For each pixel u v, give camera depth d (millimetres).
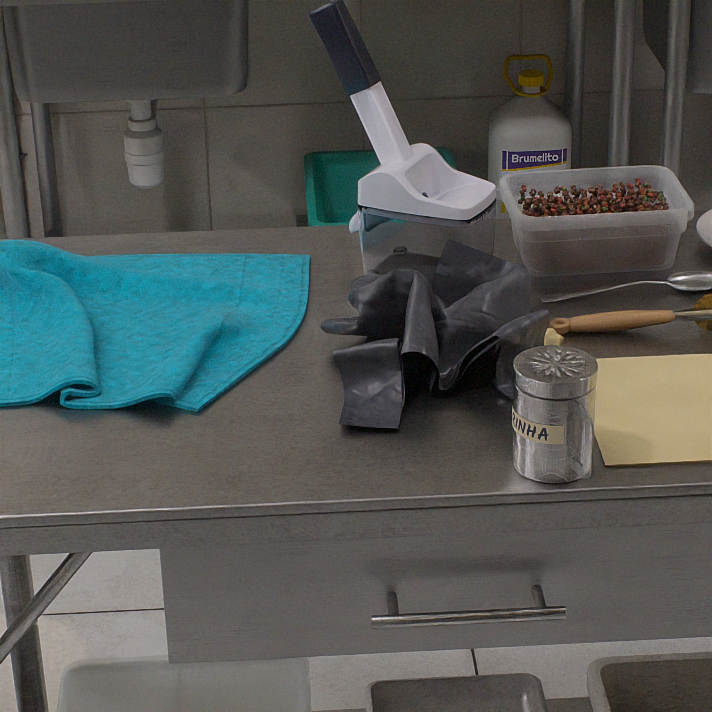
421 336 1695
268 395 1733
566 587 1627
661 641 2852
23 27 3166
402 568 1608
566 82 3749
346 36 1880
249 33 3737
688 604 1642
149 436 1668
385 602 1624
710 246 2019
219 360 1790
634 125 3872
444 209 1875
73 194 3874
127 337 1840
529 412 1556
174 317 1878
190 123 3817
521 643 1652
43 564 3083
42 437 1671
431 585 1618
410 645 1646
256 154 3856
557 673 2786
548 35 3773
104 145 3829
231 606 1617
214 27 3183
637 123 3870
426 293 1734
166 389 1709
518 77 3597
